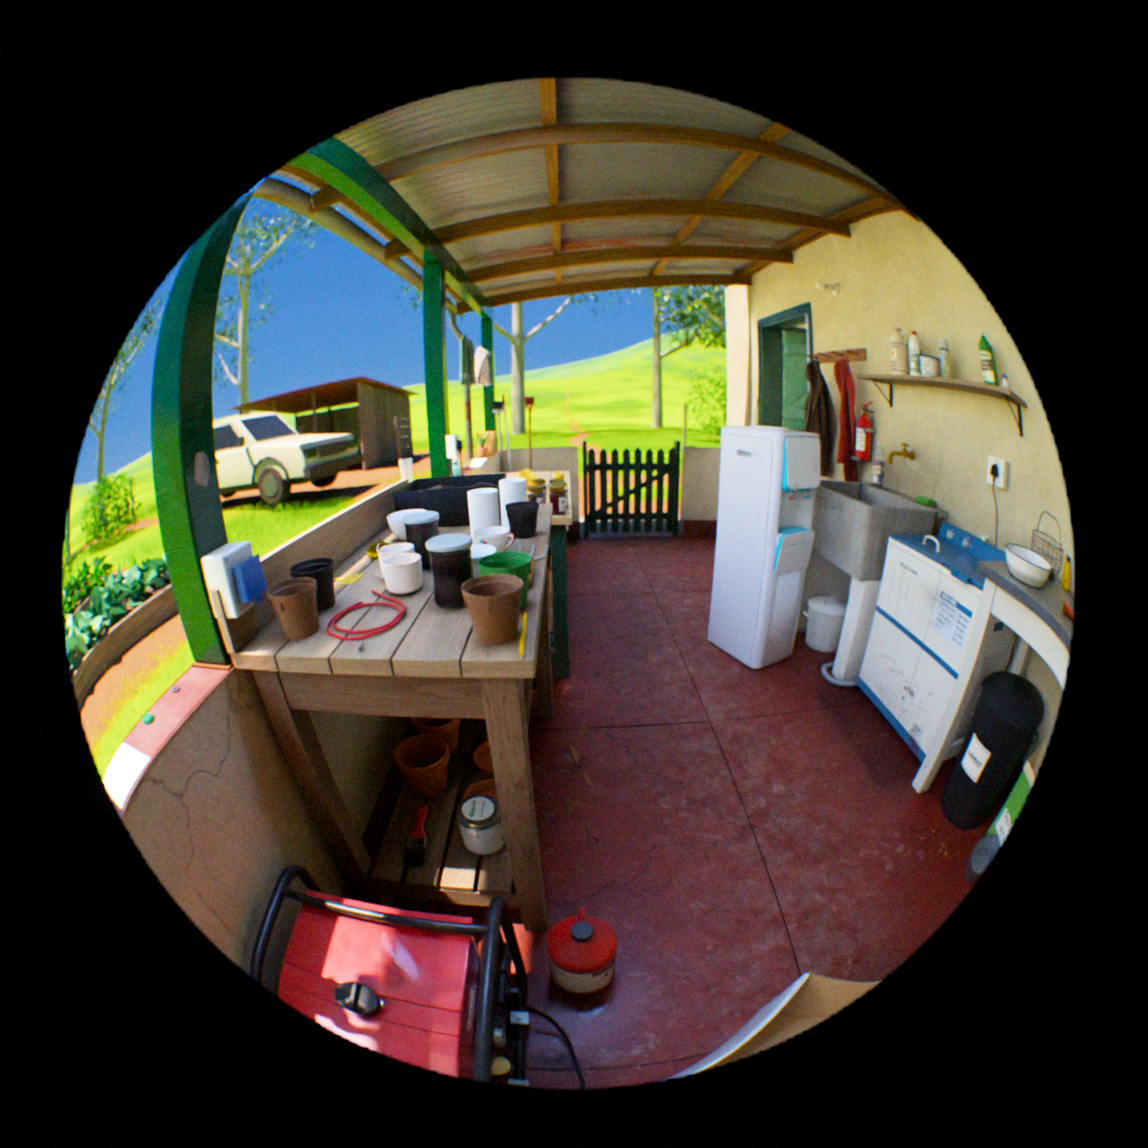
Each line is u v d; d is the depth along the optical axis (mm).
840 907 945
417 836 1073
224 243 463
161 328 454
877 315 1960
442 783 1236
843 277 2177
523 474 2871
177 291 429
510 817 837
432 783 1203
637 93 791
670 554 3968
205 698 602
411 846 1038
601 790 1542
